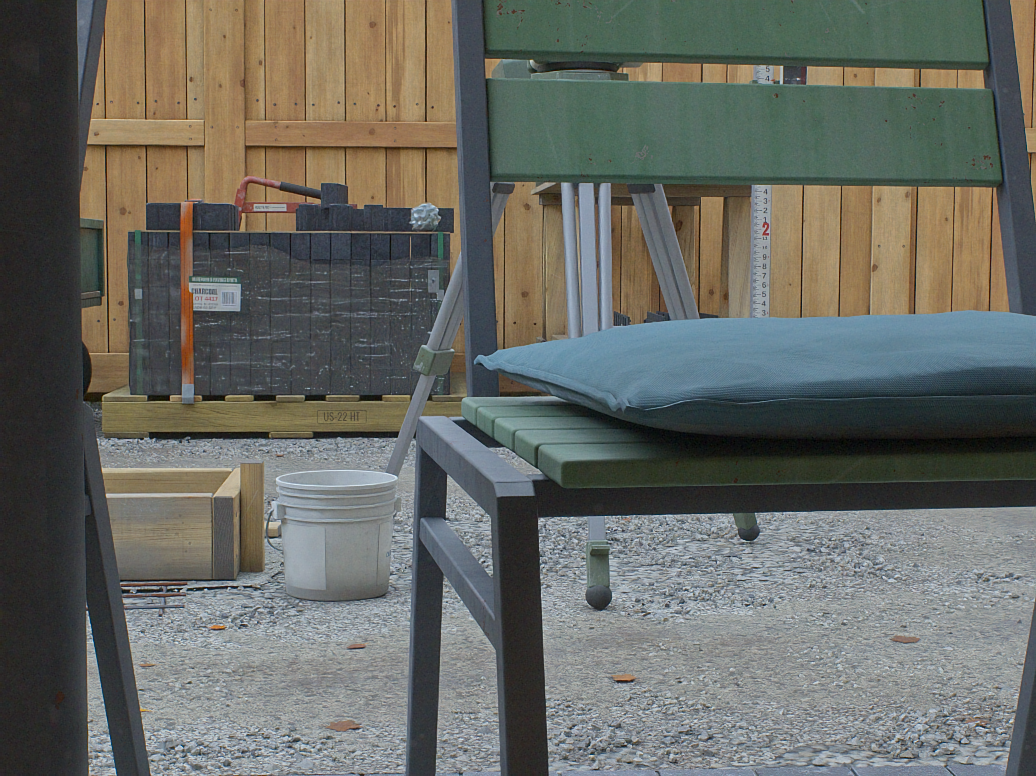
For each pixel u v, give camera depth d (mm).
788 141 1228
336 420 5060
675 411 789
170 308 5016
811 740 1947
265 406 5044
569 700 2106
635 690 2160
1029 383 842
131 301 5009
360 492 2686
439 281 5058
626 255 6184
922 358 848
